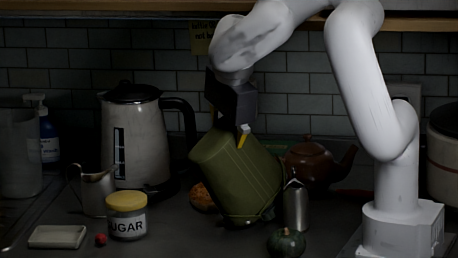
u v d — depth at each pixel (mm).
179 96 2785
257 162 2392
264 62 2719
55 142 2788
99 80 2811
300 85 2720
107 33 2770
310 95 2723
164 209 2546
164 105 2570
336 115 2726
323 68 2697
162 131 2587
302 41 2686
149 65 2775
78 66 2810
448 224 2414
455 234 2342
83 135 2849
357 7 2097
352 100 2092
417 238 2214
